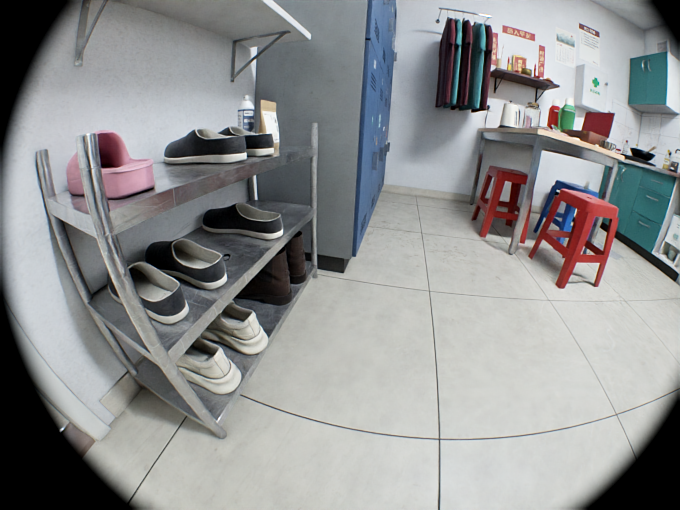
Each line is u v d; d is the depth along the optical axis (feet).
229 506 0.722
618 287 2.955
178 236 1.887
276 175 3.054
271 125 2.189
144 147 1.386
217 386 1.319
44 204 0.655
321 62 2.445
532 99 5.851
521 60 5.382
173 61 1.416
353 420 1.491
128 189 0.698
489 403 1.566
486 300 2.934
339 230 3.172
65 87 0.633
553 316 2.525
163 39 1.233
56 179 0.721
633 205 4.505
